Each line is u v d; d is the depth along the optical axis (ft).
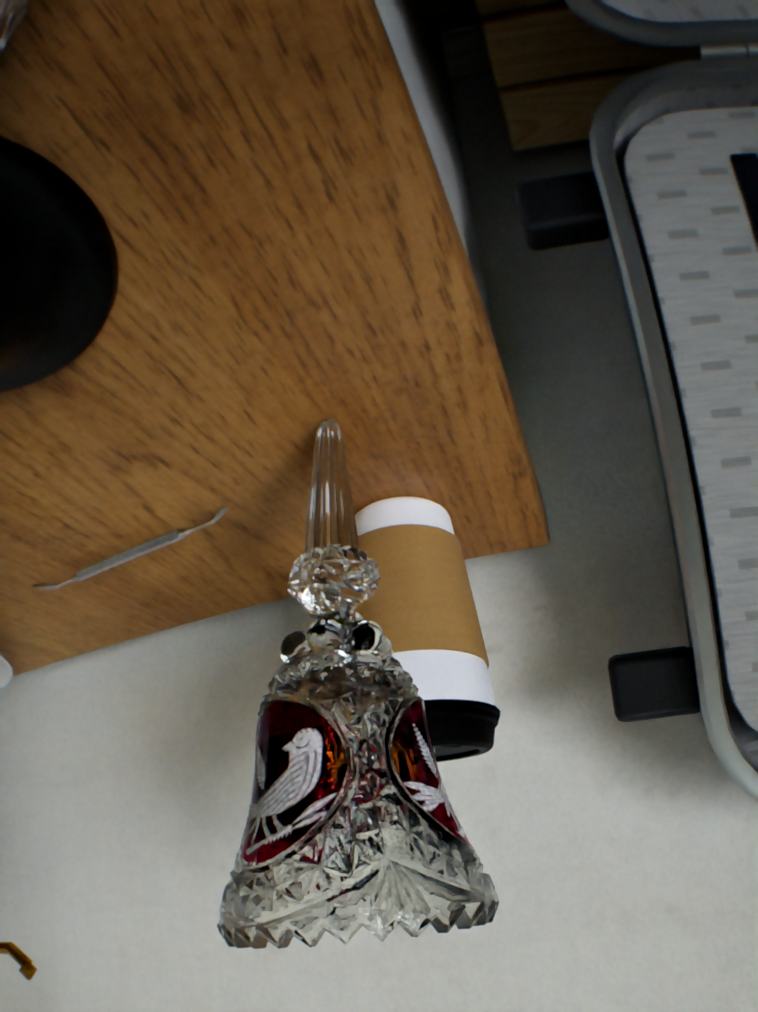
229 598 1.182
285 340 0.584
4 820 1.446
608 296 1.240
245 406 0.676
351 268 0.503
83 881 1.379
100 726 1.399
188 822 1.330
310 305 0.542
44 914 1.398
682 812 1.140
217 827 1.315
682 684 0.953
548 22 0.865
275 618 1.325
